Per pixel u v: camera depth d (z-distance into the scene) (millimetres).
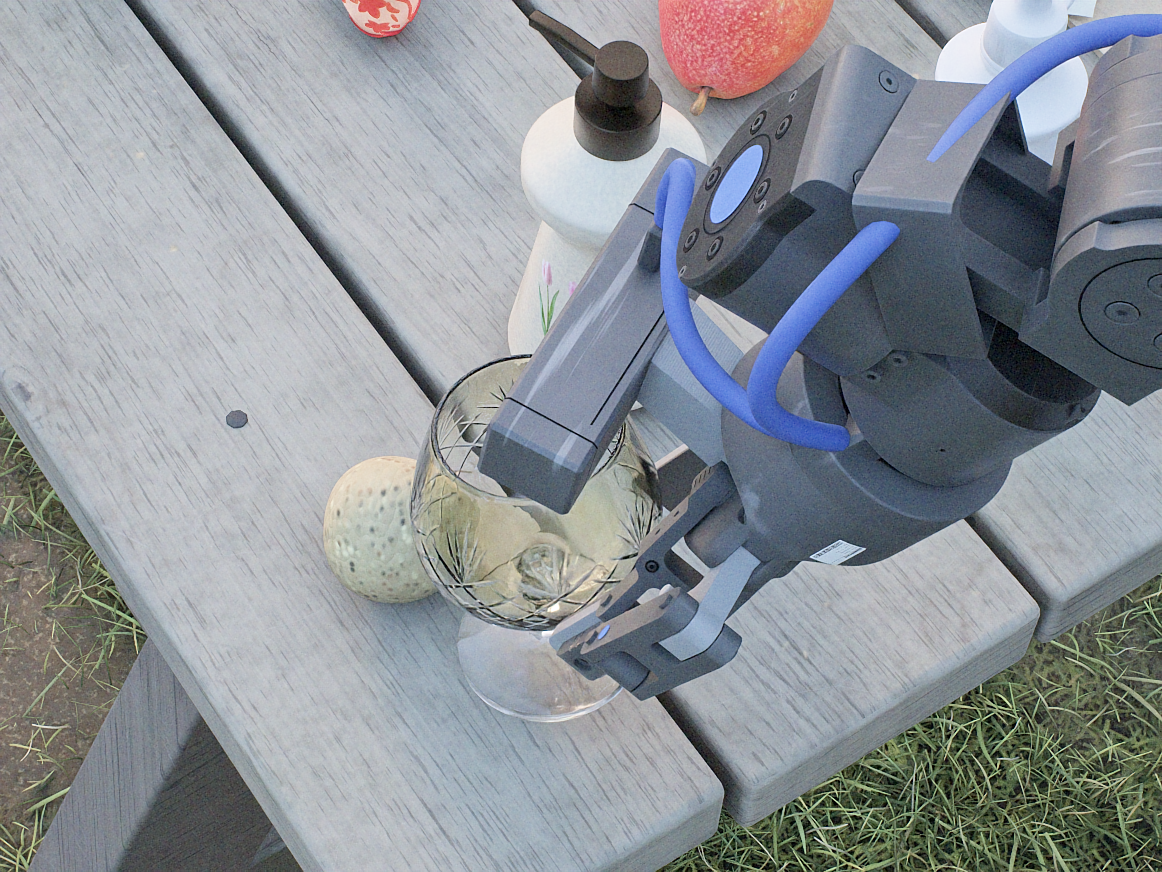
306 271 1040
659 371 745
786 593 963
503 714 931
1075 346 629
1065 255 607
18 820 1700
